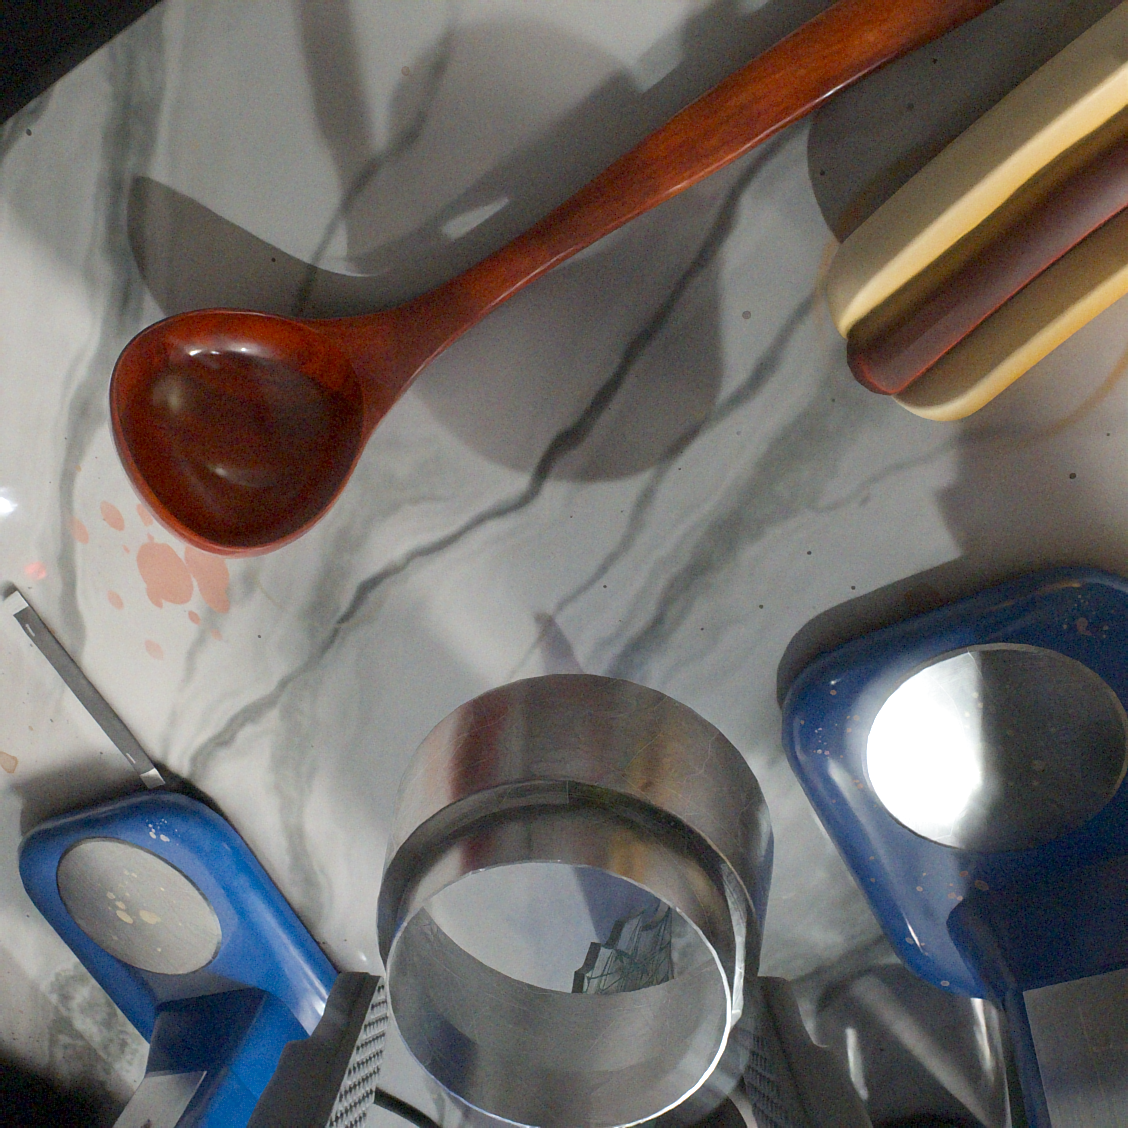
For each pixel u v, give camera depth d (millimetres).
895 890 390
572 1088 245
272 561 408
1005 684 340
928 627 344
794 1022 222
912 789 366
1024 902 371
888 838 379
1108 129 252
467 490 375
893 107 291
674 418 347
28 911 549
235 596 420
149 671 449
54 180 354
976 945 374
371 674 423
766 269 319
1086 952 347
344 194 336
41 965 570
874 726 358
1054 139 252
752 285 322
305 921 502
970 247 267
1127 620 323
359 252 343
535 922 468
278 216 344
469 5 302
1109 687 333
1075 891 363
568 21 298
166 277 362
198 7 318
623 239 324
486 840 218
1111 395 313
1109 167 252
